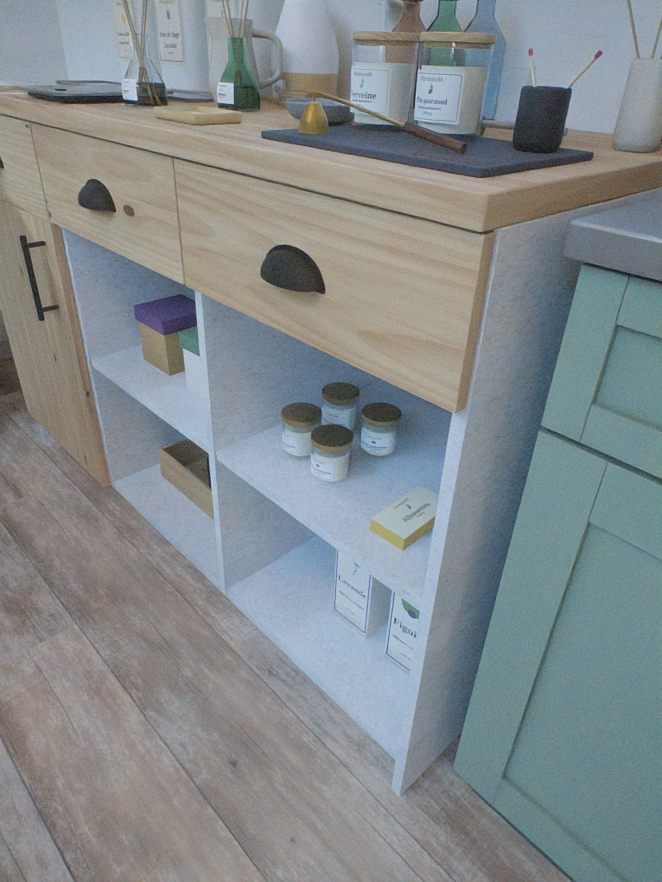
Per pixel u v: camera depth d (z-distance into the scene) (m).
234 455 1.006
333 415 1.040
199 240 0.788
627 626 0.604
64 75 1.987
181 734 1.037
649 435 0.513
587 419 0.549
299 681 1.132
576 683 0.679
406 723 0.869
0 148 1.184
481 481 0.676
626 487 0.544
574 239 0.489
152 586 1.318
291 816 0.933
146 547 1.419
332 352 0.672
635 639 0.603
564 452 0.578
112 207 0.926
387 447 0.993
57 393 1.472
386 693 1.006
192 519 1.359
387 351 0.610
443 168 0.537
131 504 1.545
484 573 0.806
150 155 0.802
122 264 1.255
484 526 0.738
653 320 0.478
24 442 1.771
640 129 0.686
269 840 0.903
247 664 1.160
